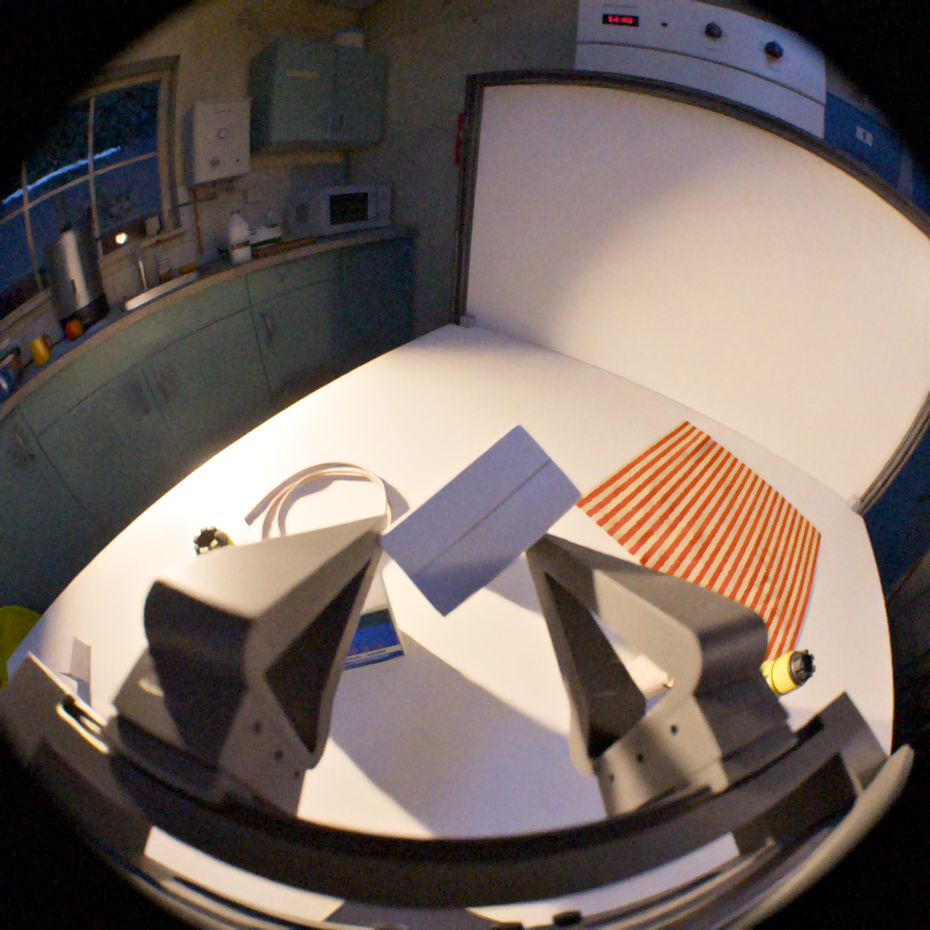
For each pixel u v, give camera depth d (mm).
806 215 268
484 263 701
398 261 1626
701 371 571
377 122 1177
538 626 299
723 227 388
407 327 1961
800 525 399
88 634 189
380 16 653
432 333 764
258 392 1308
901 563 513
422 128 1153
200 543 208
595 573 70
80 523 684
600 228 523
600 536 380
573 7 412
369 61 838
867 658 201
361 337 1695
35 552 482
